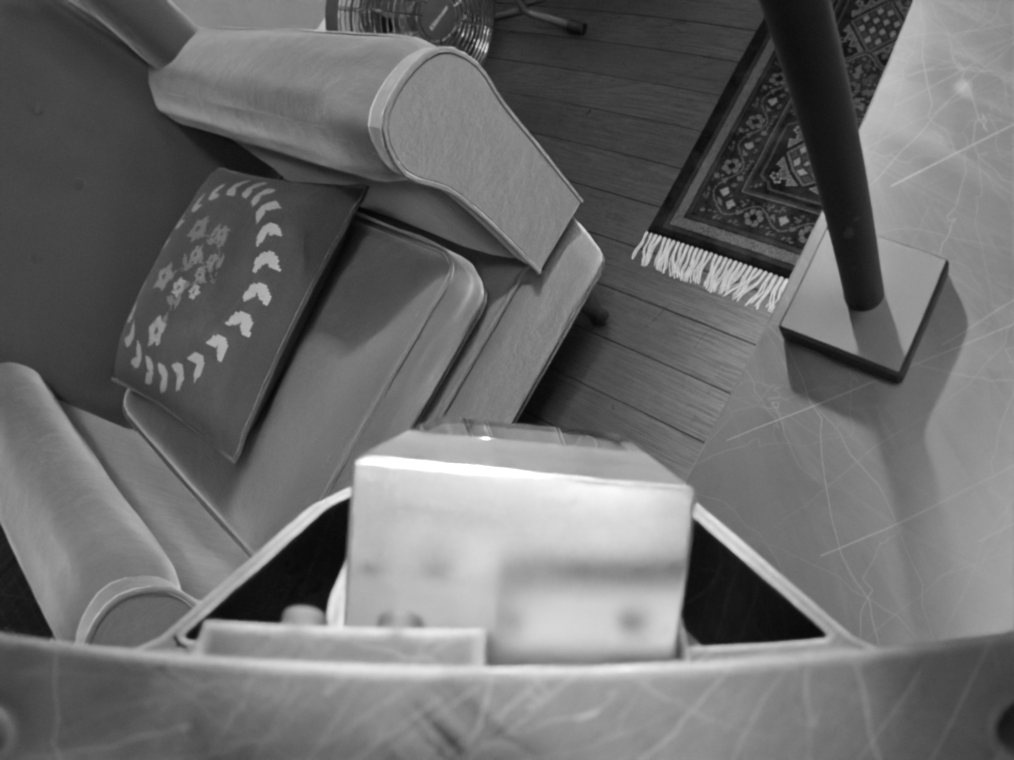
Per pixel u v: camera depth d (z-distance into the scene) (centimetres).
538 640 7.2
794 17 16.2
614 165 131.2
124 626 67.0
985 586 25.3
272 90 79.1
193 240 92.1
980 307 28.8
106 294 109.5
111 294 110.0
